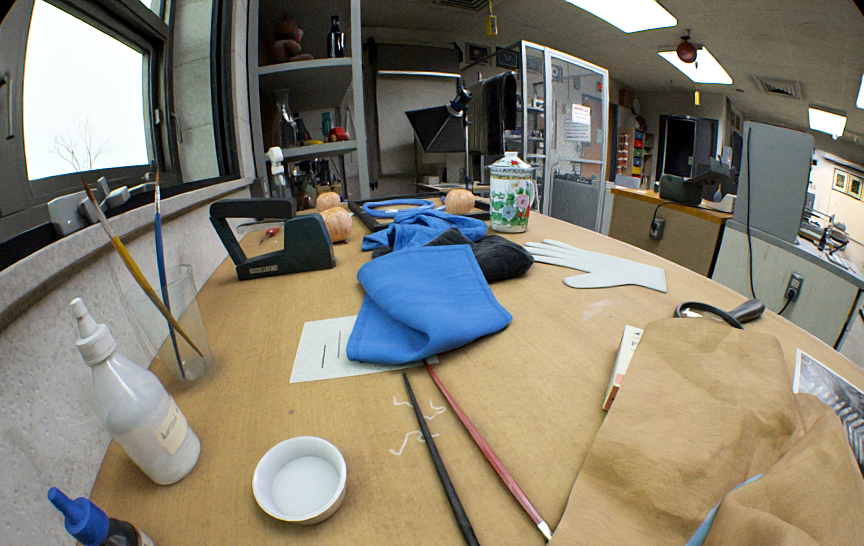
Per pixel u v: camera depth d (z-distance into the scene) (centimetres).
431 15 214.7
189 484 10.8
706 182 96.7
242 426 15.2
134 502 8.5
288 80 80.6
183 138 55.5
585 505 9.8
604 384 17.7
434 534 10.2
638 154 405.7
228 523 9.5
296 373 19.9
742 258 82.8
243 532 9.2
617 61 280.3
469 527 10.1
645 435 11.0
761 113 243.1
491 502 11.5
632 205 134.7
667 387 13.3
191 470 11.6
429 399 17.8
